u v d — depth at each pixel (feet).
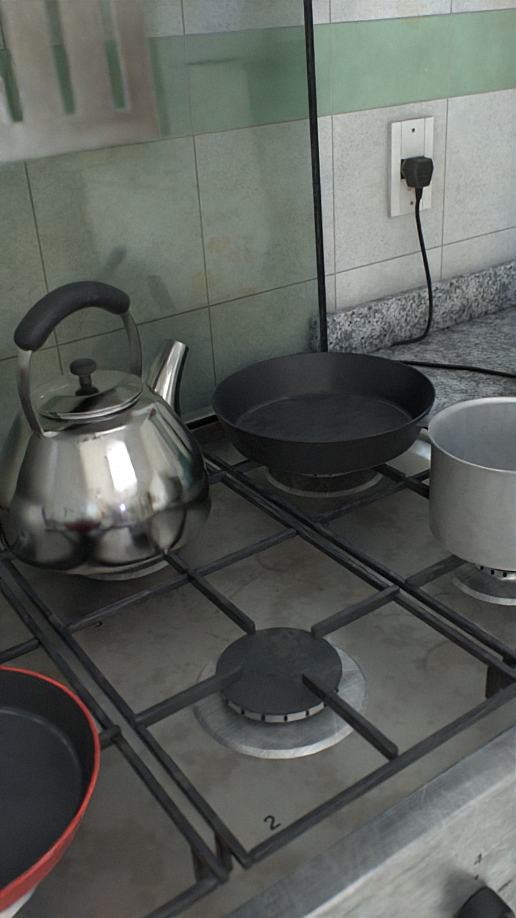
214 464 3.275
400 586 2.345
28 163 2.906
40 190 2.961
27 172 2.915
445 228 4.121
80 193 3.045
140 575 2.652
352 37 3.455
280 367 3.389
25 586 2.422
